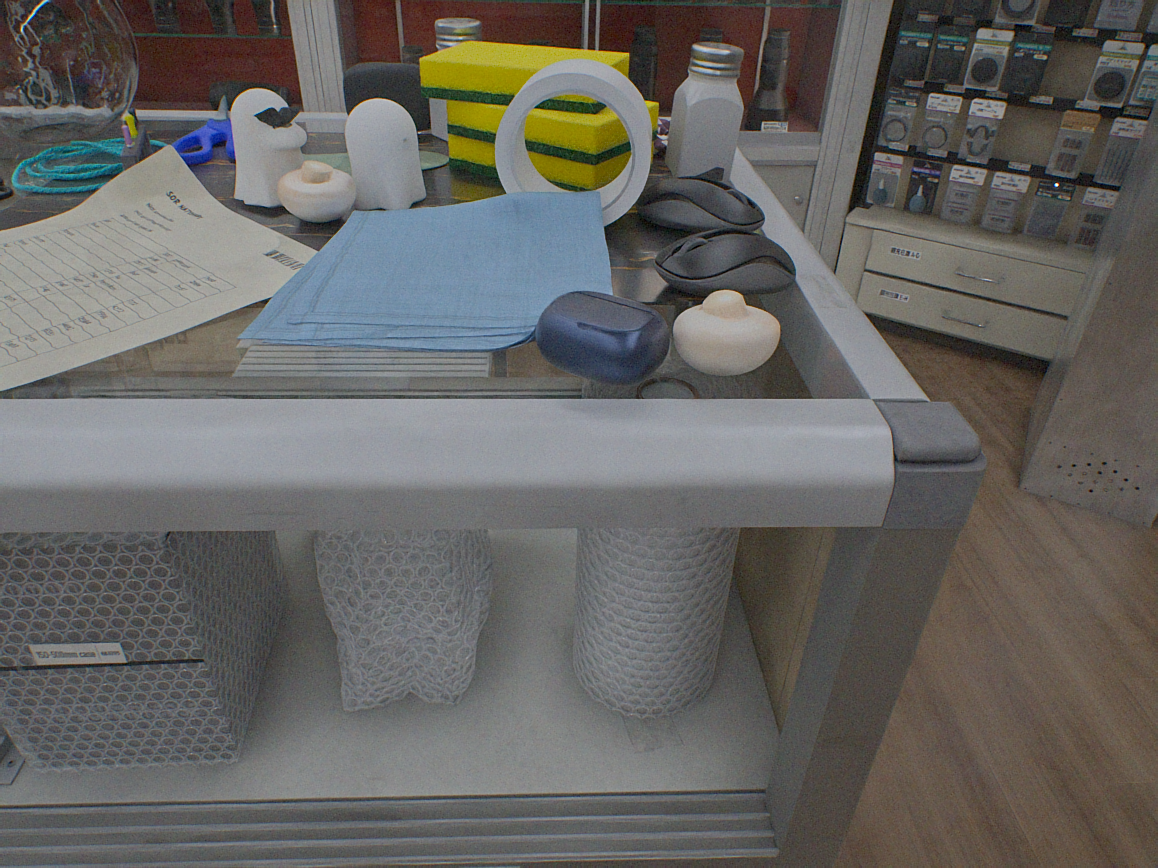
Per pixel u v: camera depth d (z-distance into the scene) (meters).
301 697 0.613
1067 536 1.696
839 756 0.462
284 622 0.674
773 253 0.467
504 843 0.528
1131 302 1.542
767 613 0.626
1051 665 1.412
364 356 1.254
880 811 1.182
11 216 0.549
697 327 0.376
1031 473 1.795
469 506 0.351
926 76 2.173
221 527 0.353
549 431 0.350
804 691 0.473
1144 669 1.409
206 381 0.984
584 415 0.360
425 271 0.476
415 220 0.539
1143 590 1.569
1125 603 1.539
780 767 0.520
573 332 0.371
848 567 0.405
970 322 2.220
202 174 0.635
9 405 0.357
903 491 0.354
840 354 0.415
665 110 2.656
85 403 0.360
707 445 0.351
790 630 0.569
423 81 0.615
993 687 1.370
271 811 0.543
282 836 0.529
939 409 0.369
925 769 1.240
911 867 1.116
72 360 0.394
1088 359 1.627
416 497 0.348
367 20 2.500
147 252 0.501
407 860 0.514
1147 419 1.627
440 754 0.576
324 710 0.604
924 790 1.211
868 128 2.764
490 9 2.494
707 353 0.372
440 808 0.547
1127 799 1.206
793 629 0.562
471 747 0.581
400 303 0.443
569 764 0.571
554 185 0.578
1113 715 1.329
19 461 0.339
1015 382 2.223
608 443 0.350
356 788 0.553
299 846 0.523
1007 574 1.598
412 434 0.347
